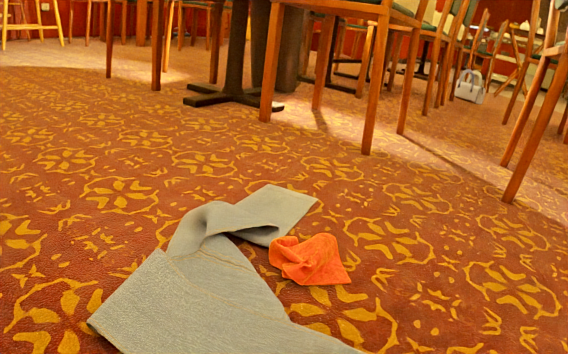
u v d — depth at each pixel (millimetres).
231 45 1428
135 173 755
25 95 1224
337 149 1110
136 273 426
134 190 686
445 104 2434
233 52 1437
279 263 538
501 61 6372
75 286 425
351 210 749
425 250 643
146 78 1766
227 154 937
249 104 1463
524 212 875
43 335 345
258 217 605
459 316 488
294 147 1067
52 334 350
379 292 519
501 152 1429
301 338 406
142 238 549
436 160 1167
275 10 1108
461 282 565
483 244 692
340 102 1838
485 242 700
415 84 3333
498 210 862
